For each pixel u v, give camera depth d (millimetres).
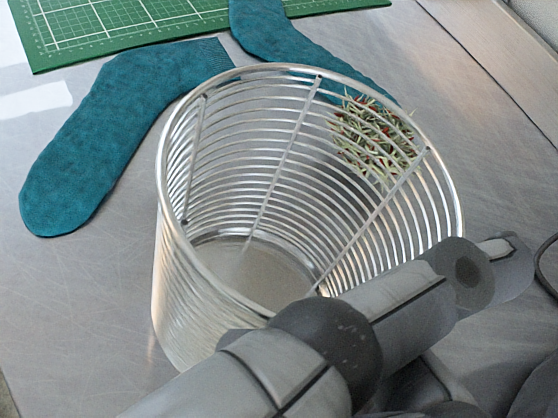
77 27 417
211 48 440
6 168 324
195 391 60
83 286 296
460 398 76
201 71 420
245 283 328
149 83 396
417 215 404
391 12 580
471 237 408
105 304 294
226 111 410
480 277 92
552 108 508
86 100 369
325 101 451
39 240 304
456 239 95
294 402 60
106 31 423
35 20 409
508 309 376
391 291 84
